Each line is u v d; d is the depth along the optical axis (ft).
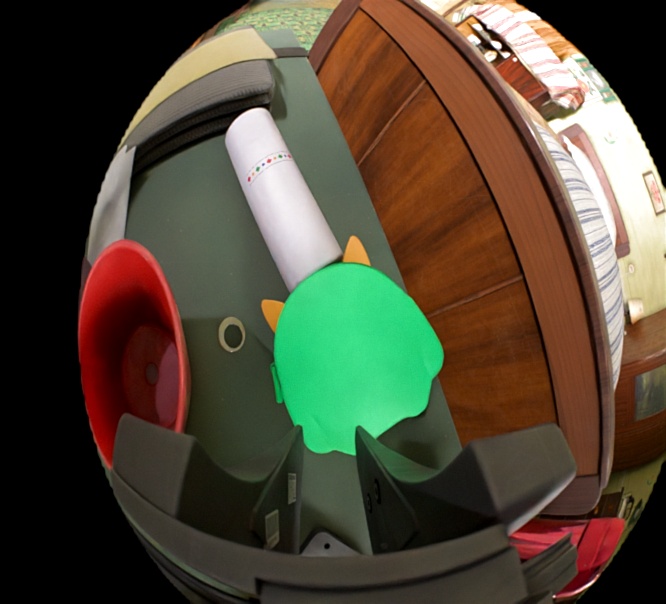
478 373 1.255
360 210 0.888
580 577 0.208
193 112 0.463
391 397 0.612
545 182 0.700
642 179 2.658
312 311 0.557
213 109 0.530
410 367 0.613
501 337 1.092
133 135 0.284
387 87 1.074
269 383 0.636
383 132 1.209
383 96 1.119
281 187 0.573
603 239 0.900
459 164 0.976
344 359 0.577
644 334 3.440
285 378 0.561
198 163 0.587
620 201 3.753
